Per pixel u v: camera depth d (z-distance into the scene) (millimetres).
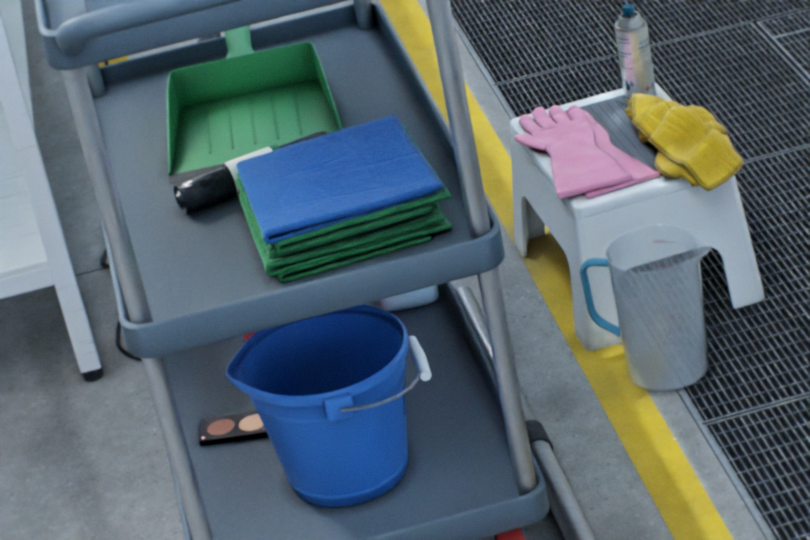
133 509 3082
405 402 2701
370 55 2991
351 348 2780
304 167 2578
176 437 2483
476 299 3421
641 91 3375
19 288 3305
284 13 2259
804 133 3735
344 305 2434
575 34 4222
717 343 3194
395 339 2717
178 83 2925
